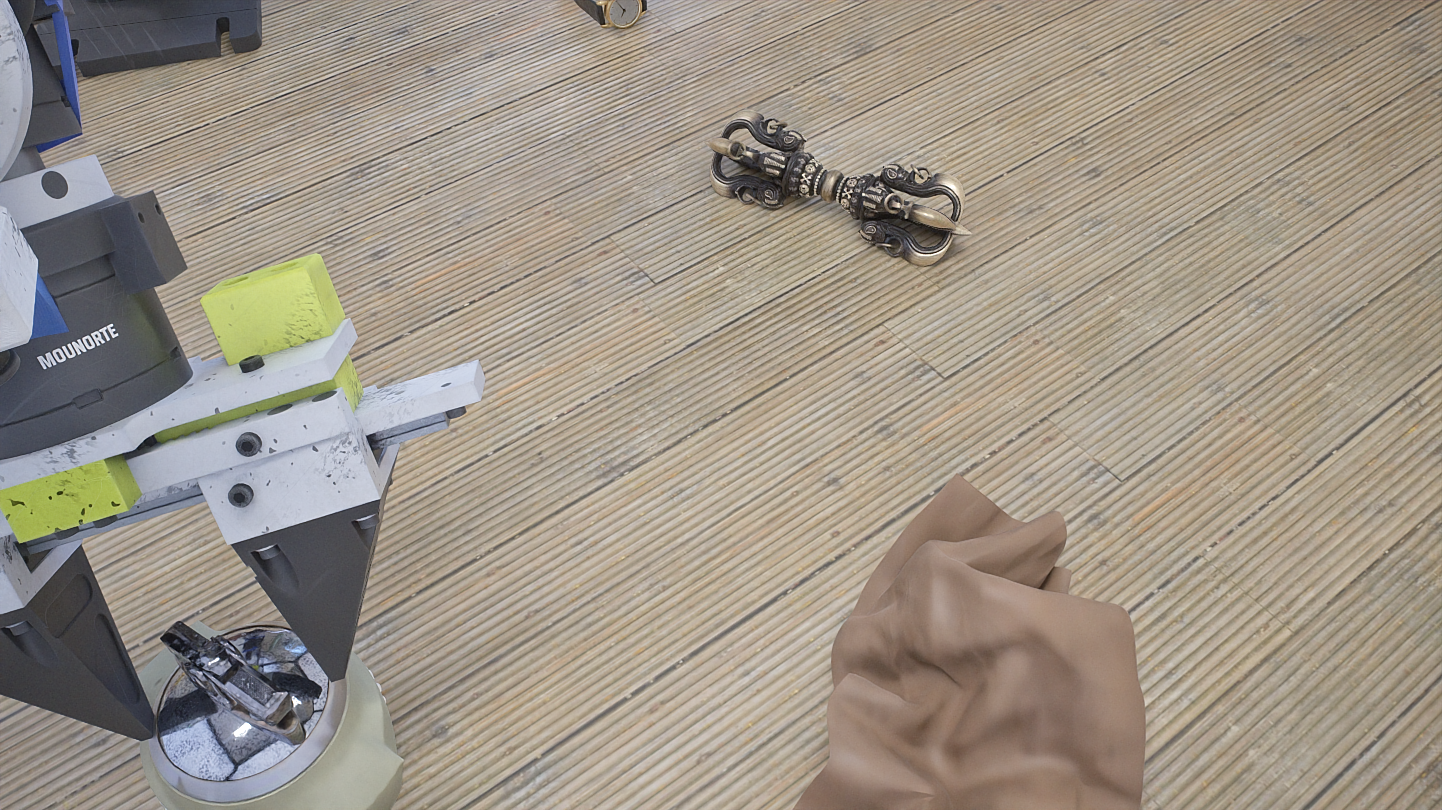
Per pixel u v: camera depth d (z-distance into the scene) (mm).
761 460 489
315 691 351
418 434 319
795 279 560
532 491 480
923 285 556
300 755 342
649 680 424
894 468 486
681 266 567
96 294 284
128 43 680
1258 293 550
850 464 487
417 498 479
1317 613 439
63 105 286
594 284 559
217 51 685
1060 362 523
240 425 295
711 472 486
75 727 415
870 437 497
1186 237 576
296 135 638
